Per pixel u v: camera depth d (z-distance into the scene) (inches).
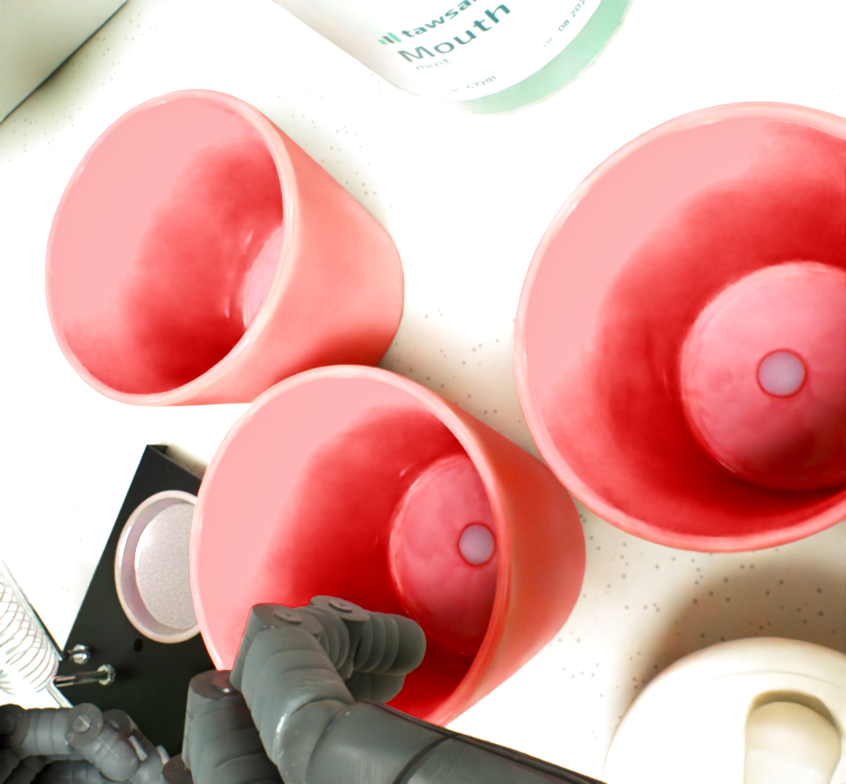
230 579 13.12
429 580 15.13
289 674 5.79
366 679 7.78
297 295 13.13
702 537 9.90
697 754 12.59
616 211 11.40
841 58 13.54
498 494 10.99
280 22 18.37
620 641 13.98
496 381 15.39
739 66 14.20
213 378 13.09
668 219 11.93
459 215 16.07
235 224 16.88
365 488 14.93
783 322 13.16
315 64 17.86
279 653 6.04
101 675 17.32
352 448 14.16
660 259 12.48
